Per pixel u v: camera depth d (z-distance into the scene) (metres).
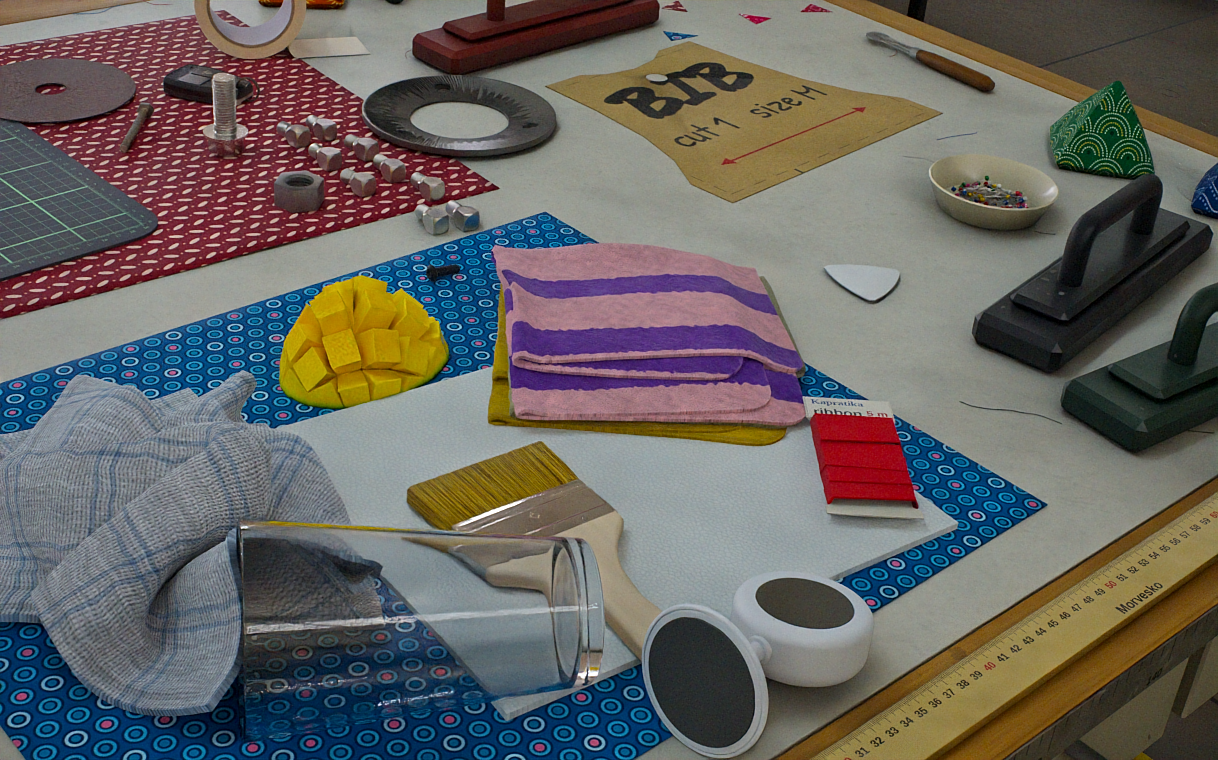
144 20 1.363
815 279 1.049
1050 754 0.719
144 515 0.694
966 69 1.381
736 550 0.784
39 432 0.790
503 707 0.677
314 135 1.182
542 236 1.069
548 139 1.212
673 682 0.669
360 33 1.377
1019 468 0.875
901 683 0.718
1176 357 0.926
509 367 0.893
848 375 0.946
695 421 0.867
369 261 1.022
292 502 0.765
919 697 0.702
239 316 0.948
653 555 0.775
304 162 1.140
